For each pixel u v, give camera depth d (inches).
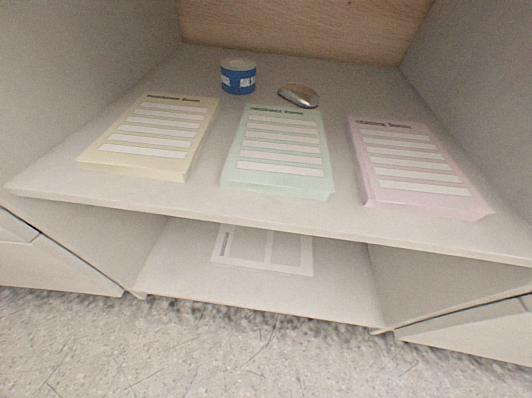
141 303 25.35
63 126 13.34
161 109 14.98
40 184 11.12
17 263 16.17
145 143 12.50
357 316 22.46
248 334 24.09
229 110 17.07
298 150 13.04
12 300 25.01
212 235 27.30
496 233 11.11
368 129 15.12
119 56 16.98
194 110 15.18
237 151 12.59
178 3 23.91
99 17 15.01
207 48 25.96
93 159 11.37
